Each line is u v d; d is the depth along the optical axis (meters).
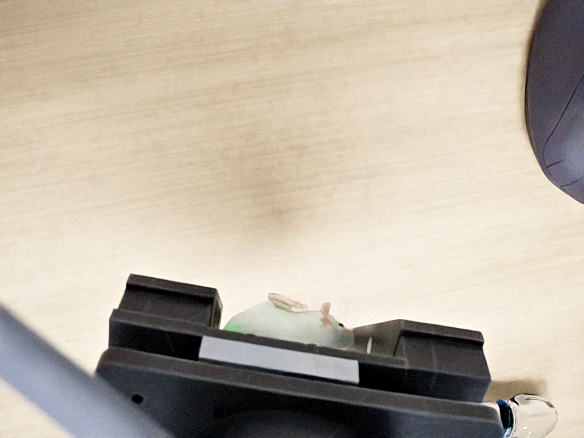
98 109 0.313
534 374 0.398
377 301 0.365
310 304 0.358
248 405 0.171
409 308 0.370
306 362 0.180
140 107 0.317
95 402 0.060
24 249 0.321
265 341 0.184
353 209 0.350
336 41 0.328
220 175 0.332
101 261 0.330
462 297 0.375
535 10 0.345
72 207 0.321
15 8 0.295
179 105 0.321
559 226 0.377
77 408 0.060
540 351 0.395
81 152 0.316
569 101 0.322
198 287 0.202
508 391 0.397
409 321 0.206
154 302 0.195
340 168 0.344
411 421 0.172
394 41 0.334
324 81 0.332
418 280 0.367
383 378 0.186
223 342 0.181
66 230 0.323
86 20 0.303
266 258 0.347
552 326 0.392
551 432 0.412
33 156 0.312
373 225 0.354
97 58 0.308
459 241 0.367
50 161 0.314
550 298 0.387
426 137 0.349
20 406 0.339
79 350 0.339
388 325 0.221
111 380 0.169
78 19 0.302
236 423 0.170
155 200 0.329
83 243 0.327
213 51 0.318
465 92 0.347
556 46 0.327
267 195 0.339
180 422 0.175
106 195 0.323
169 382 0.168
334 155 0.341
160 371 0.167
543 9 0.345
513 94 0.353
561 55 0.324
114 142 0.318
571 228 0.379
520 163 0.363
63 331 0.335
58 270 0.327
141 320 0.182
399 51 0.335
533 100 0.341
